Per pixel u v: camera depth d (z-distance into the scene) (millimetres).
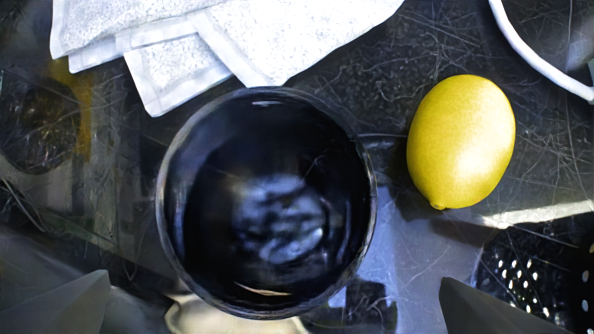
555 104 267
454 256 250
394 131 263
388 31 274
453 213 255
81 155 260
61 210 254
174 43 263
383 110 265
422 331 243
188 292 246
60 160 259
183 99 261
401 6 277
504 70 270
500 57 272
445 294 113
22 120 264
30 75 269
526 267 249
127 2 250
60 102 266
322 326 244
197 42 264
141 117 264
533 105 266
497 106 212
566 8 279
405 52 272
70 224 253
